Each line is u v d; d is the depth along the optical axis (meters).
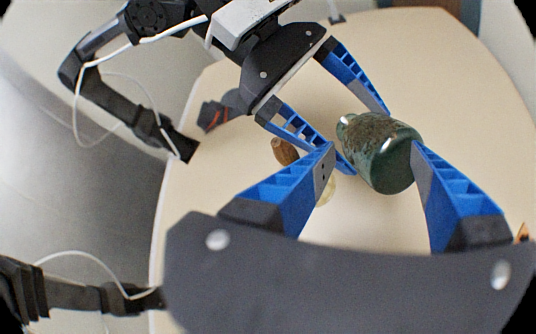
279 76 0.147
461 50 0.222
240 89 0.142
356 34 0.419
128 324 0.549
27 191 0.300
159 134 0.422
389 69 0.325
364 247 0.229
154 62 1.119
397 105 0.288
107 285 0.217
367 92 0.166
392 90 0.304
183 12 0.130
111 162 0.789
